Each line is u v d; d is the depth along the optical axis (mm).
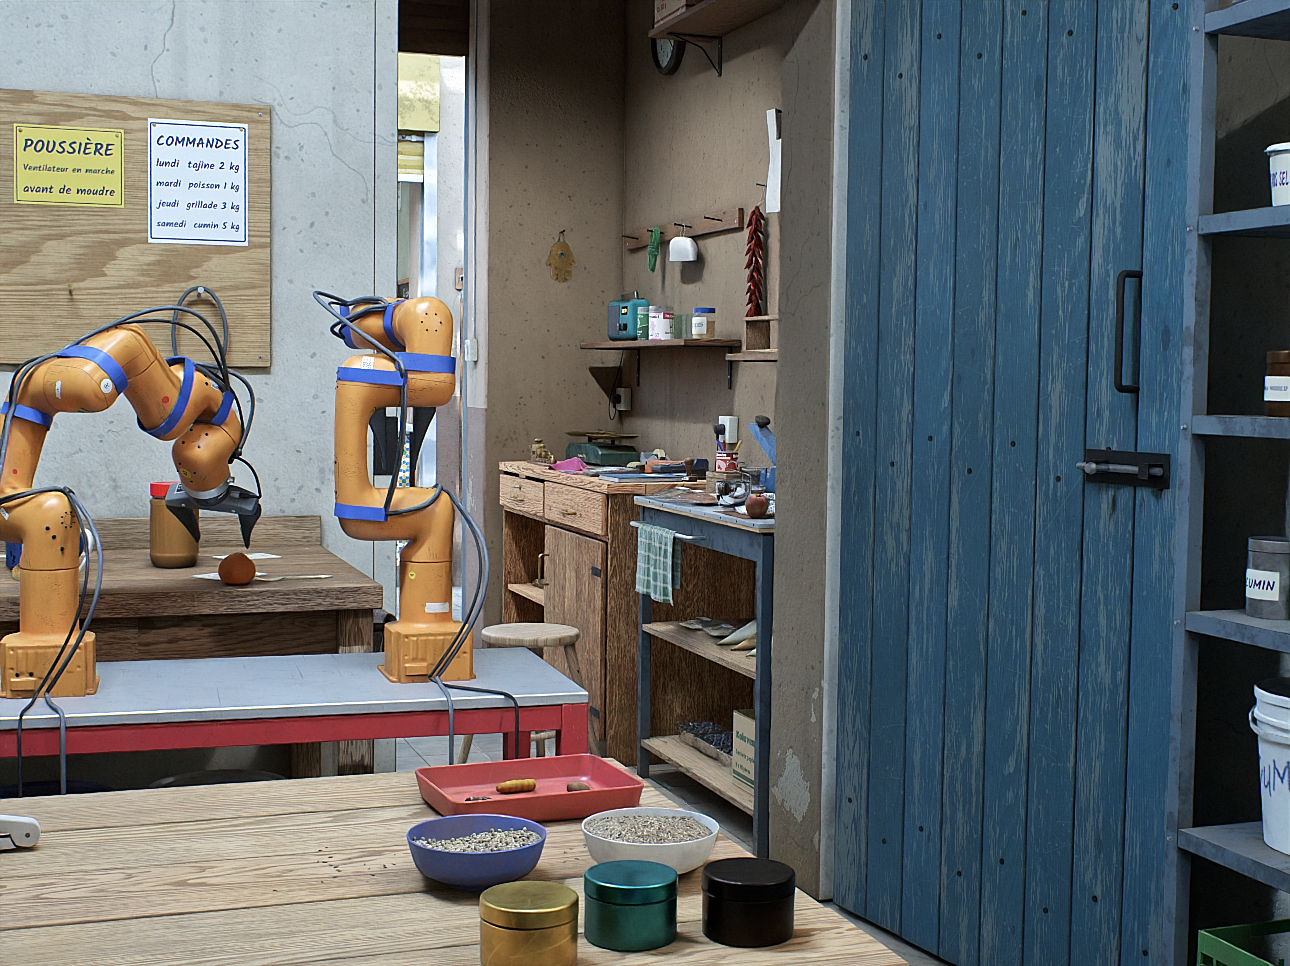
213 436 2578
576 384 6420
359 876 1433
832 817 3852
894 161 3538
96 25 3205
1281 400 2624
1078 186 3042
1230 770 3151
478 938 1282
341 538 3428
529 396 6360
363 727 2309
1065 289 3078
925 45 3435
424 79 9079
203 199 3277
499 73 6241
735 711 4452
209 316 3296
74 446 3241
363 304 2602
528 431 6367
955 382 3369
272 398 3363
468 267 6510
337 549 3427
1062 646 3103
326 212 3376
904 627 3537
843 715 3744
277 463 3375
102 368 2386
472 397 6467
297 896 1376
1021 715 3208
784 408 3993
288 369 3370
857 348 3670
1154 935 2906
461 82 9300
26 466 2435
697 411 5728
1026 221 3169
